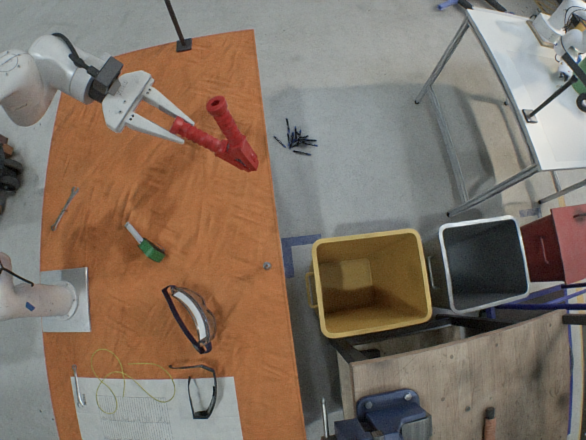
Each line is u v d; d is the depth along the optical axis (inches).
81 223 33.73
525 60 40.36
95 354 30.12
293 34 78.51
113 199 34.43
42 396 55.60
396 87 74.28
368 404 25.89
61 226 33.64
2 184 63.01
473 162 69.43
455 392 26.86
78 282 31.62
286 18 80.19
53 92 15.21
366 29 79.35
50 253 32.82
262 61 76.04
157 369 29.95
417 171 68.68
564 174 69.17
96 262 32.63
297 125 71.29
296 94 73.41
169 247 33.09
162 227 33.62
